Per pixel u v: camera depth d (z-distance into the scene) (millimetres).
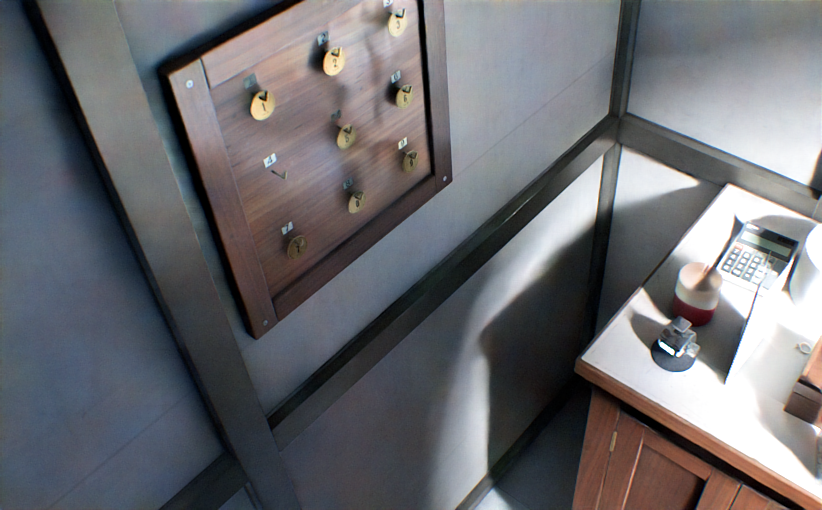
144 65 715
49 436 822
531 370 1934
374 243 1107
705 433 1109
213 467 1073
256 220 909
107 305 808
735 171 1469
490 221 1392
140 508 996
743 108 1406
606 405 1281
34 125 655
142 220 763
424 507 1792
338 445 1337
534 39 1239
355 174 1016
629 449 1317
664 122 1549
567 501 2002
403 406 1465
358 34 901
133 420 915
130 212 747
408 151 1084
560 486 2034
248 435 1070
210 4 741
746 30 1311
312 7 816
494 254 1416
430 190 1159
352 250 1073
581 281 1926
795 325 1235
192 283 856
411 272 1267
